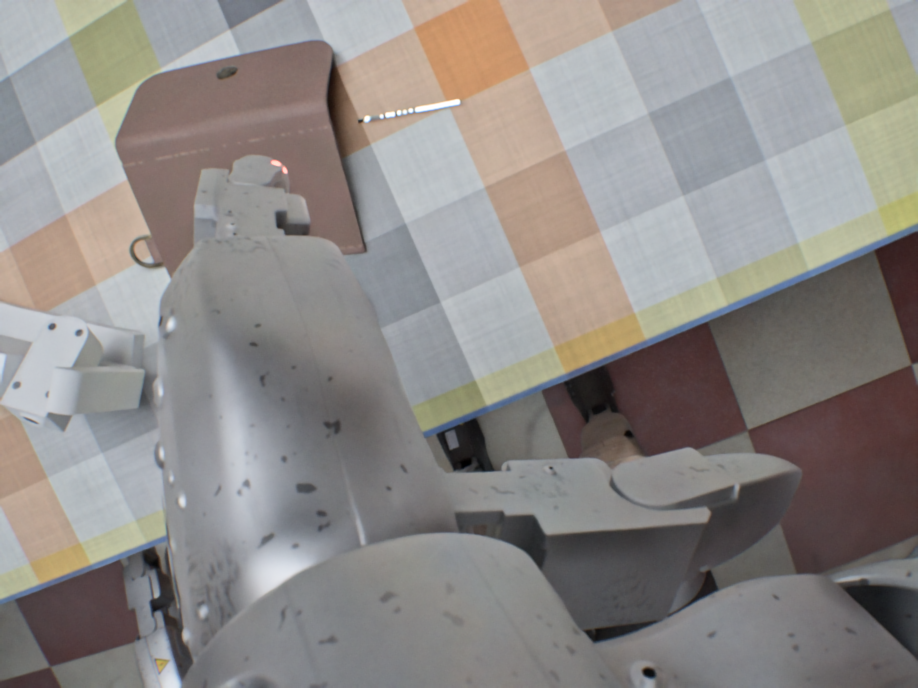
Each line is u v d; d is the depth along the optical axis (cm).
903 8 34.9
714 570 121.5
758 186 37.0
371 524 9.5
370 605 7.7
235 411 10.1
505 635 7.6
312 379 10.7
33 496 44.5
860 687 7.7
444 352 40.1
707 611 8.9
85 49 40.1
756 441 117.7
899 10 34.9
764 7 35.7
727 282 37.9
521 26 37.3
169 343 12.3
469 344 39.9
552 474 13.6
